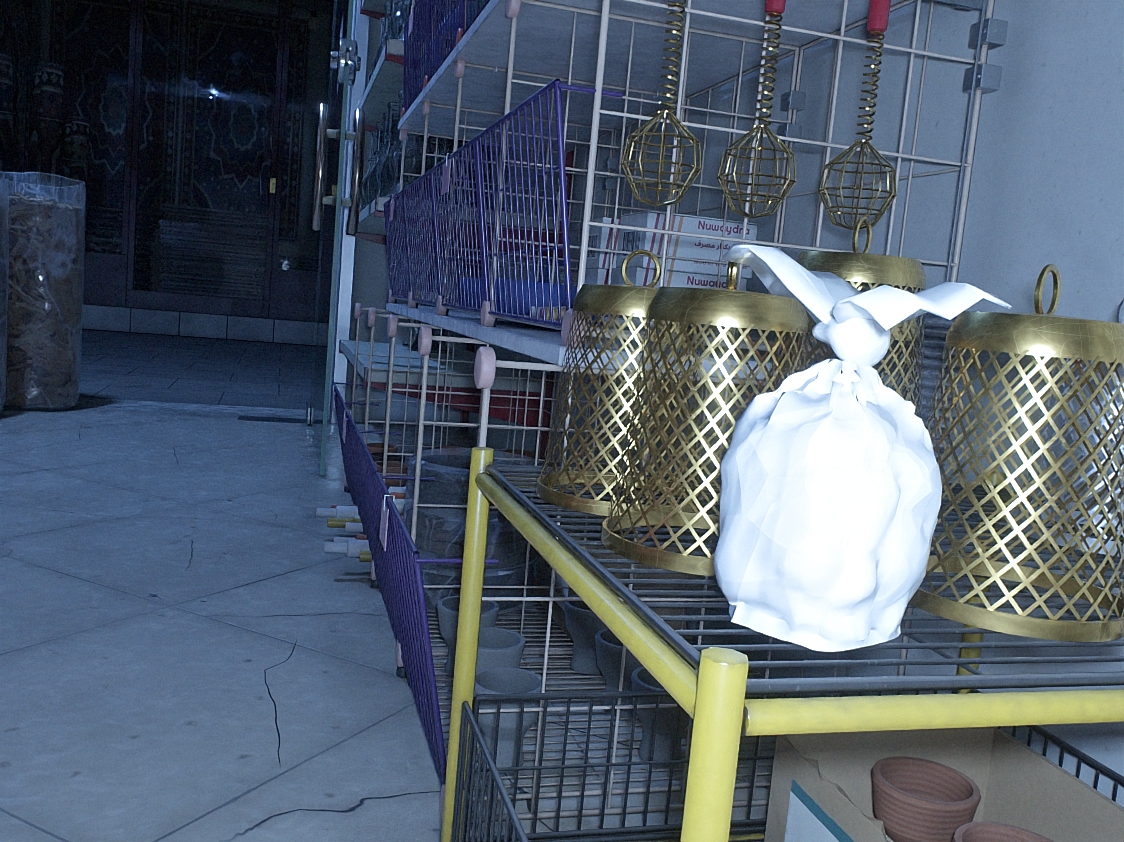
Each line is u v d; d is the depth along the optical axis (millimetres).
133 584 1416
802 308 469
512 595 1334
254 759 937
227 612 1335
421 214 1582
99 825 805
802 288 384
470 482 697
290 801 868
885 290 341
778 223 1220
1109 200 772
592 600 430
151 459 2339
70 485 1997
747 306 449
